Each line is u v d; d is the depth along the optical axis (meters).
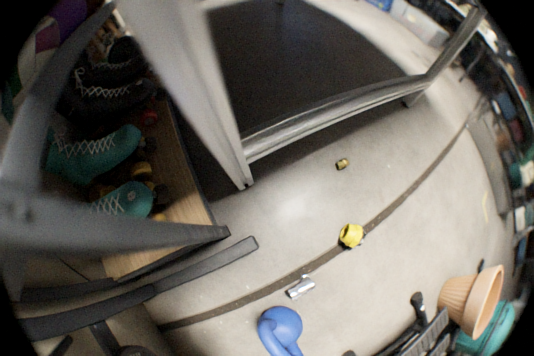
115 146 0.286
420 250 0.468
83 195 0.386
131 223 0.123
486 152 0.495
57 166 0.177
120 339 0.242
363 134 0.568
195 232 0.262
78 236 0.060
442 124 0.597
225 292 0.459
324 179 0.532
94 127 0.306
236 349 0.410
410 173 0.535
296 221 0.505
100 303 0.197
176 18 0.065
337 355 0.393
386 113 0.594
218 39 0.716
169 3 0.055
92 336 0.161
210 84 0.137
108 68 0.312
